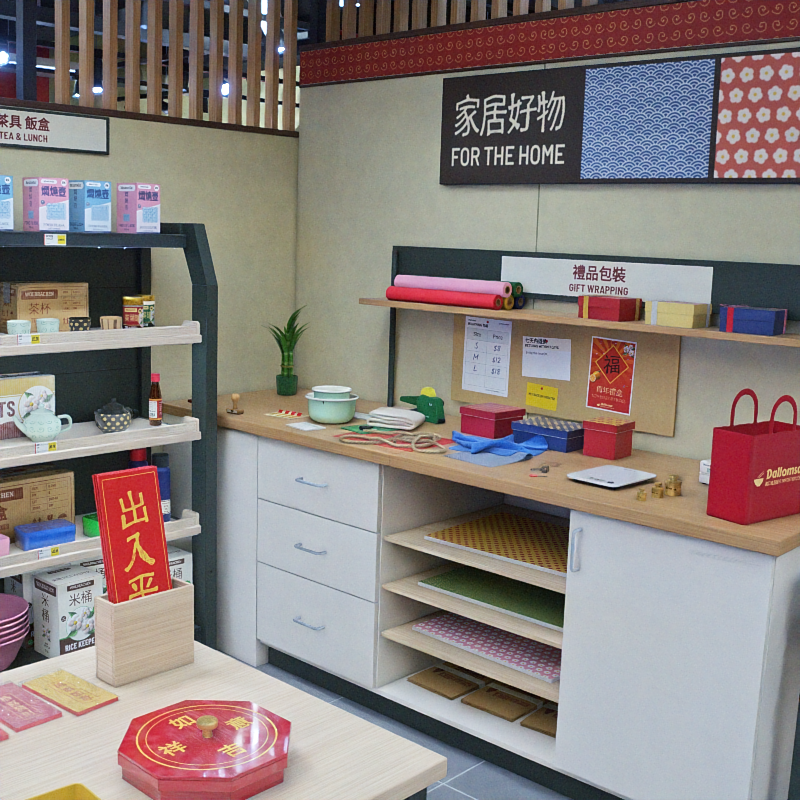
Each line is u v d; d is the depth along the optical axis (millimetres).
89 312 3739
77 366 3731
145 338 3457
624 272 3366
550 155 3508
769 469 2546
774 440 2541
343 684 3567
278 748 1622
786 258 3027
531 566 3049
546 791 2994
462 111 3741
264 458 3649
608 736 2784
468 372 3856
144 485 2018
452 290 3683
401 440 3381
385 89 4022
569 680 2855
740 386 3160
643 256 3342
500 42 3638
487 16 6594
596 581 2767
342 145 4205
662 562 2628
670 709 2649
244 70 9182
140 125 3814
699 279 3192
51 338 3219
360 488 3339
